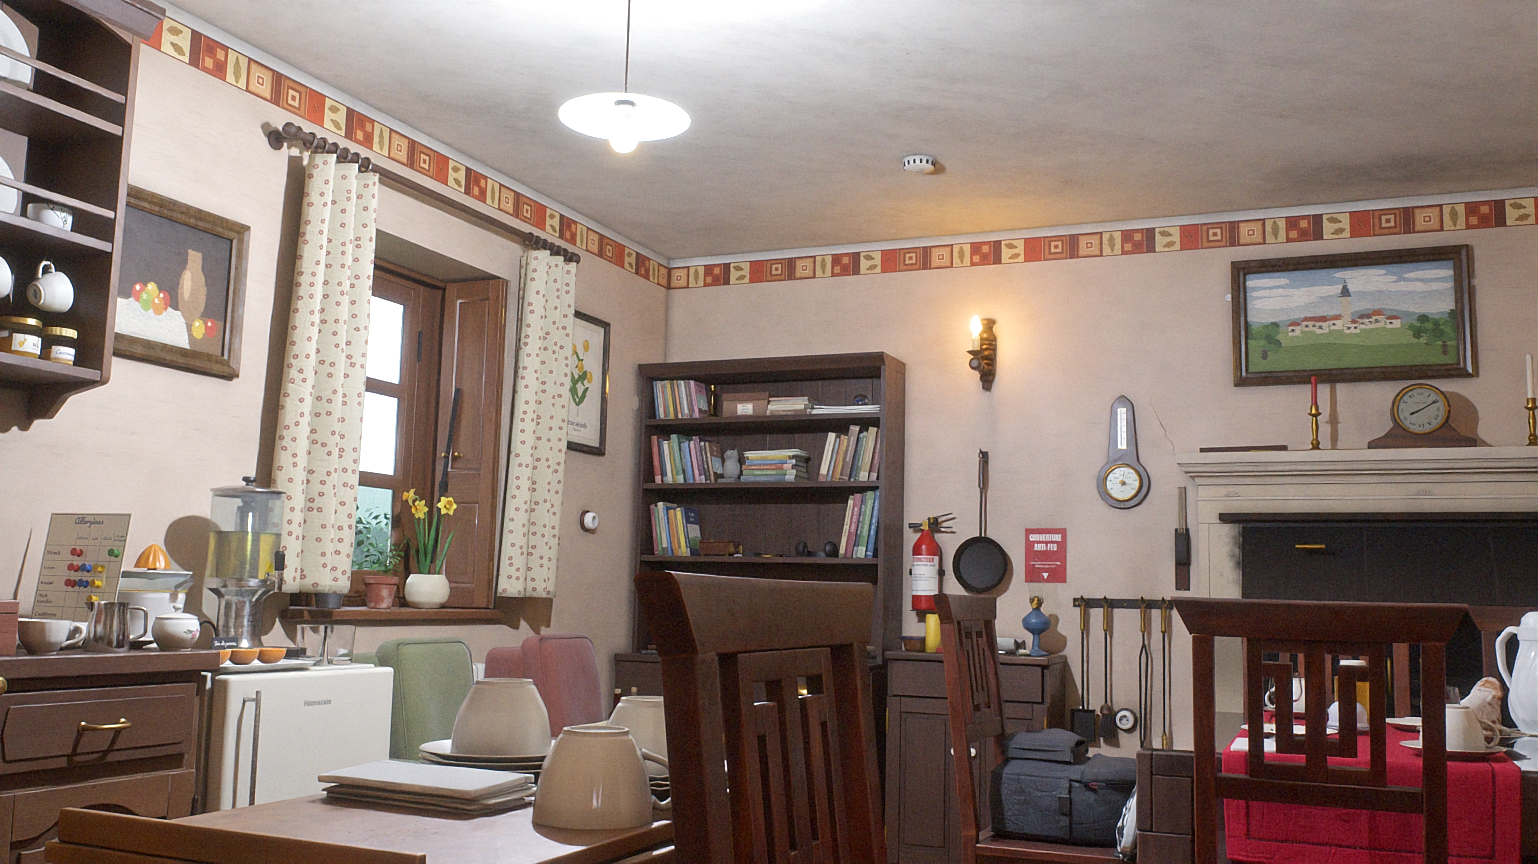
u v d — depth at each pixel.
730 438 5.702
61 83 3.096
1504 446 4.542
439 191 4.433
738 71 3.779
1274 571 4.453
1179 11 3.320
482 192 4.655
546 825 1.274
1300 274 4.872
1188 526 4.926
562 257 4.799
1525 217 4.601
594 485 5.303
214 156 3.540
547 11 3.414
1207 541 4.689
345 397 3.802
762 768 1.187
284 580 3.555
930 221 5.233
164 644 2.728
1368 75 3.682
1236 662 4.704
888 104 4.004
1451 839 2.409
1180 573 4.912
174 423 3.397
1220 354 4.955
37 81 3.037
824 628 1.363
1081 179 4.665
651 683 5.291
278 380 3.737
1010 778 3.243
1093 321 5.159
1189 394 4.982
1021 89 3.858
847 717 1.414
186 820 1.243
